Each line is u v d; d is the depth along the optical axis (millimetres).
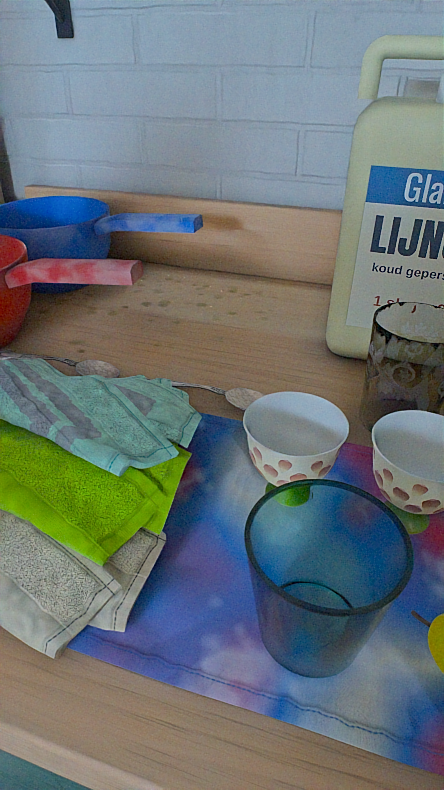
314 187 655
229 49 599
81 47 649
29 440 330
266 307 642
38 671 266
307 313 628
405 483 302
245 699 254
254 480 384
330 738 240
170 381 478
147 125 678
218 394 464
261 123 633
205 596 303
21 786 483
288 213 664
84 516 298
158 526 317
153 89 650
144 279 717
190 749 236
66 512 295
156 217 602
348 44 559
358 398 477
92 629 285
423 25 529
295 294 676
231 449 414
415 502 307
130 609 281
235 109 633
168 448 338
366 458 405
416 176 413
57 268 474
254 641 279
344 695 256
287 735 241
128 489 316
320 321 610
